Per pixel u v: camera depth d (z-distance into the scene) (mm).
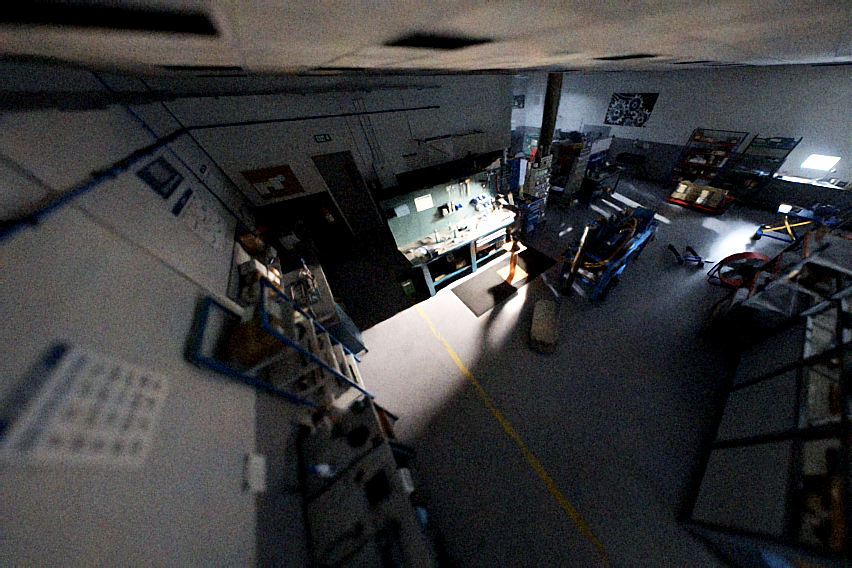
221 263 2148
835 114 4974
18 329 786
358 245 5387
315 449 1670
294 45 1106
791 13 823
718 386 2733
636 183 8119
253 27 772
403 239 3688
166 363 1172
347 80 4092
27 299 846
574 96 8906
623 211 4257
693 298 3831
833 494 1245
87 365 889
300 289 2982
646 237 3955
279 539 1189
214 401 1295
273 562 1101
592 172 6474
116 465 810
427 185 5797
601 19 832
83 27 690
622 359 3028
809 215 4468
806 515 1360
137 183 1727
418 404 2663
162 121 2710
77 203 1221
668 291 3971
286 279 3150
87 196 1297
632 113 7721
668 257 4723
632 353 3090
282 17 677
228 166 3714
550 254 4911
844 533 1059
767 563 1617
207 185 2844
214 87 3228
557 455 2267
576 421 2490
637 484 2091
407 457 2121
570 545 1826
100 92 1943
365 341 3343
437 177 6364
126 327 1097
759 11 779
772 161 5694
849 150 5033
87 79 1884
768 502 1441
